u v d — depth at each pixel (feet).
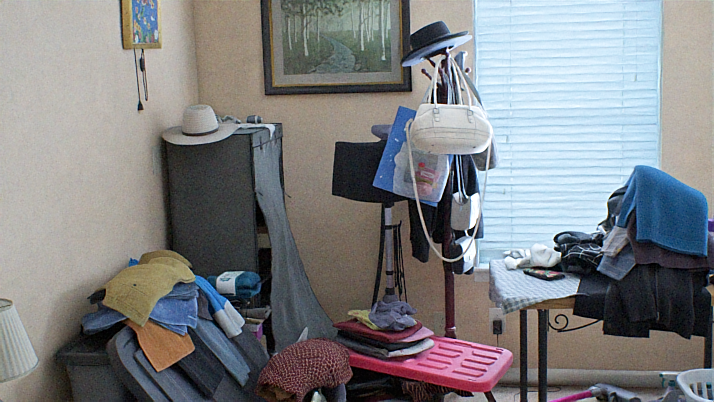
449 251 15.841
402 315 15.422
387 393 14.726
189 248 15.885
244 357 14.355
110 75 13.913
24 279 11.509
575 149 16.800
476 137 14.515
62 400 12.434
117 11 14.161
